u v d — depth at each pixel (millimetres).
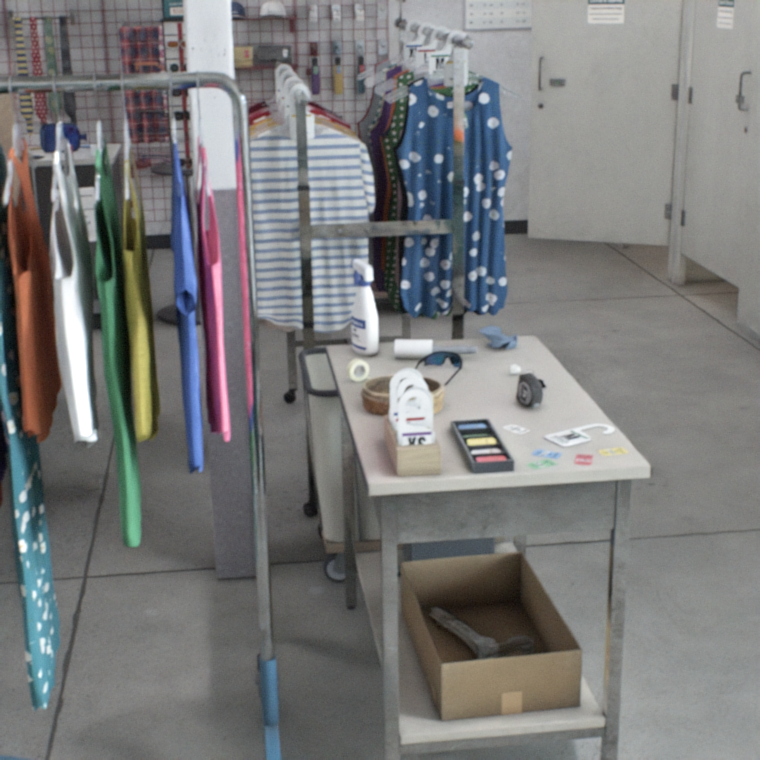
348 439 3553
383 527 2649
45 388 2581
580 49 7335
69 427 5257
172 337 6520
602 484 2688
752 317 6350
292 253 4113
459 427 2840
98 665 3450
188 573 3967
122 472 2465
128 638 3587
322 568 3985
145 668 3431
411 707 2925
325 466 3690
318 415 3632
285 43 8281
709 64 6731
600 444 2770
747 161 6312
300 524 4303
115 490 4611
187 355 2403
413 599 3137
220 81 2428
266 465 4819
